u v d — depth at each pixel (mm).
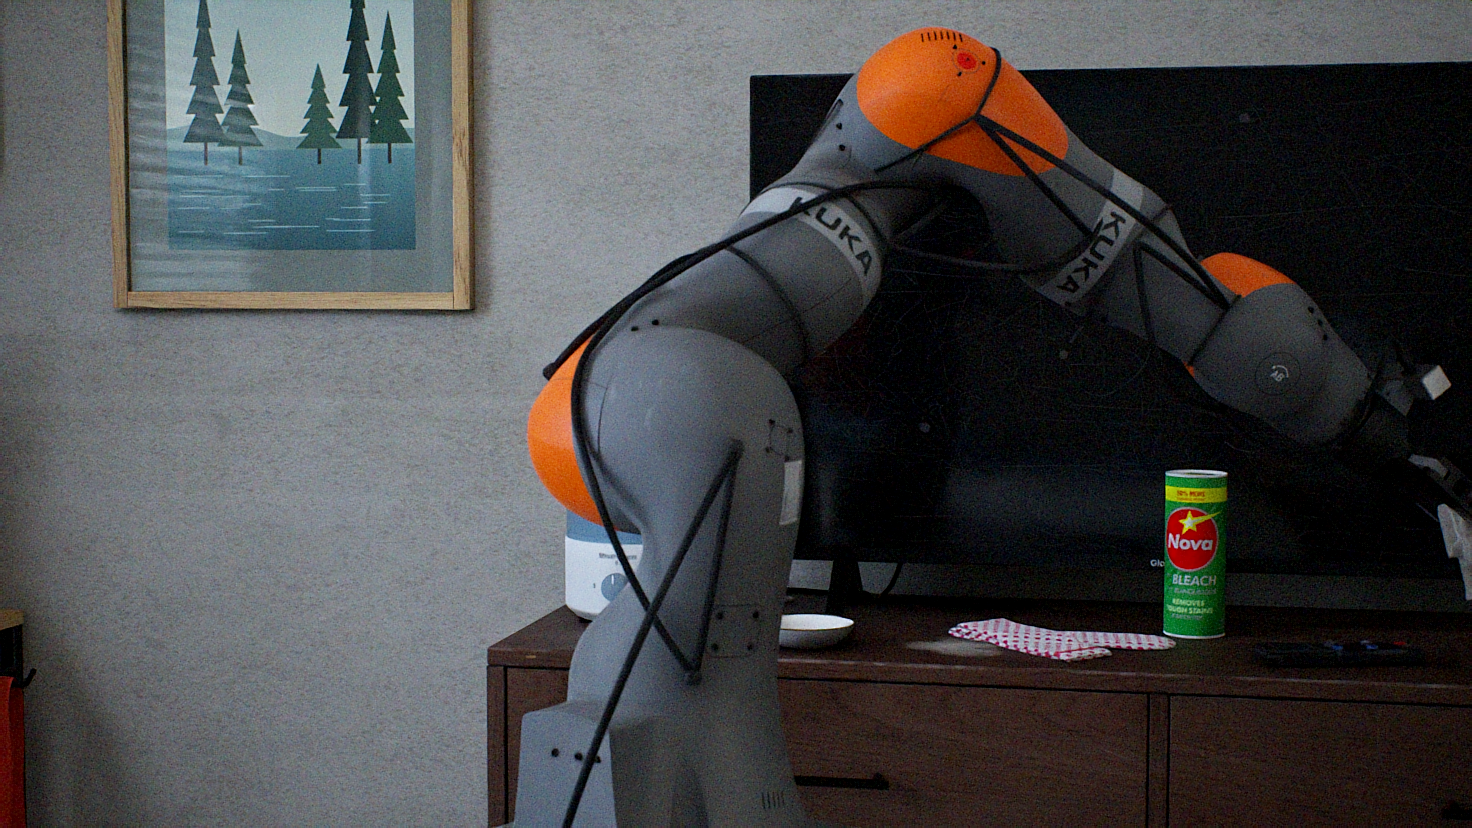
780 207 1715
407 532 2647
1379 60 2365
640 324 1650
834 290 1699
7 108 2721
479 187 2596
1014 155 1778
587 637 1627
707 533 1553
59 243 2719
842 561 2324
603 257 2569
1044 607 2400
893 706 2058
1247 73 2215
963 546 2313
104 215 2703
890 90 1784
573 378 1605
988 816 2046
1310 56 2380
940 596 2482
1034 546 2297
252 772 2714
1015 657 2083
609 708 1437
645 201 2553
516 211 2588
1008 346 2287
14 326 2741
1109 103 2247
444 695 2652
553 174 2575
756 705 1608
